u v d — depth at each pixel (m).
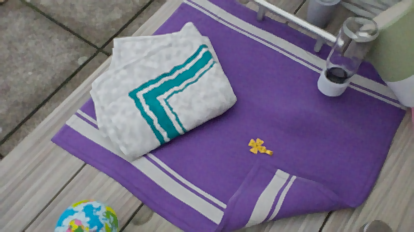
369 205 0.380
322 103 0.439
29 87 1.420
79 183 0.401
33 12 1.611
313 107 0.432
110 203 0.389
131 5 1.614
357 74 0.457
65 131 0.431
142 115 0.404
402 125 0.423
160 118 0.405
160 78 0.427
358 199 0.377
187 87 0.419
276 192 0.369
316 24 0.485
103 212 0.334
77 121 0.437
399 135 0.417
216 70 0.420
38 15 1.602
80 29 1.555
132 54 0.463
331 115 0.426
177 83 0.423
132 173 0.401
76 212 0.325
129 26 1.556
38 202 0.392
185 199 0.387
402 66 0.367
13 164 0.414
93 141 0.424
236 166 0.404
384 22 0.370
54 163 0.413
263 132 0.422
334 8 0.454
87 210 0.328
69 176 0.405
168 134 0.407
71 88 1.413
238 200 0.368
